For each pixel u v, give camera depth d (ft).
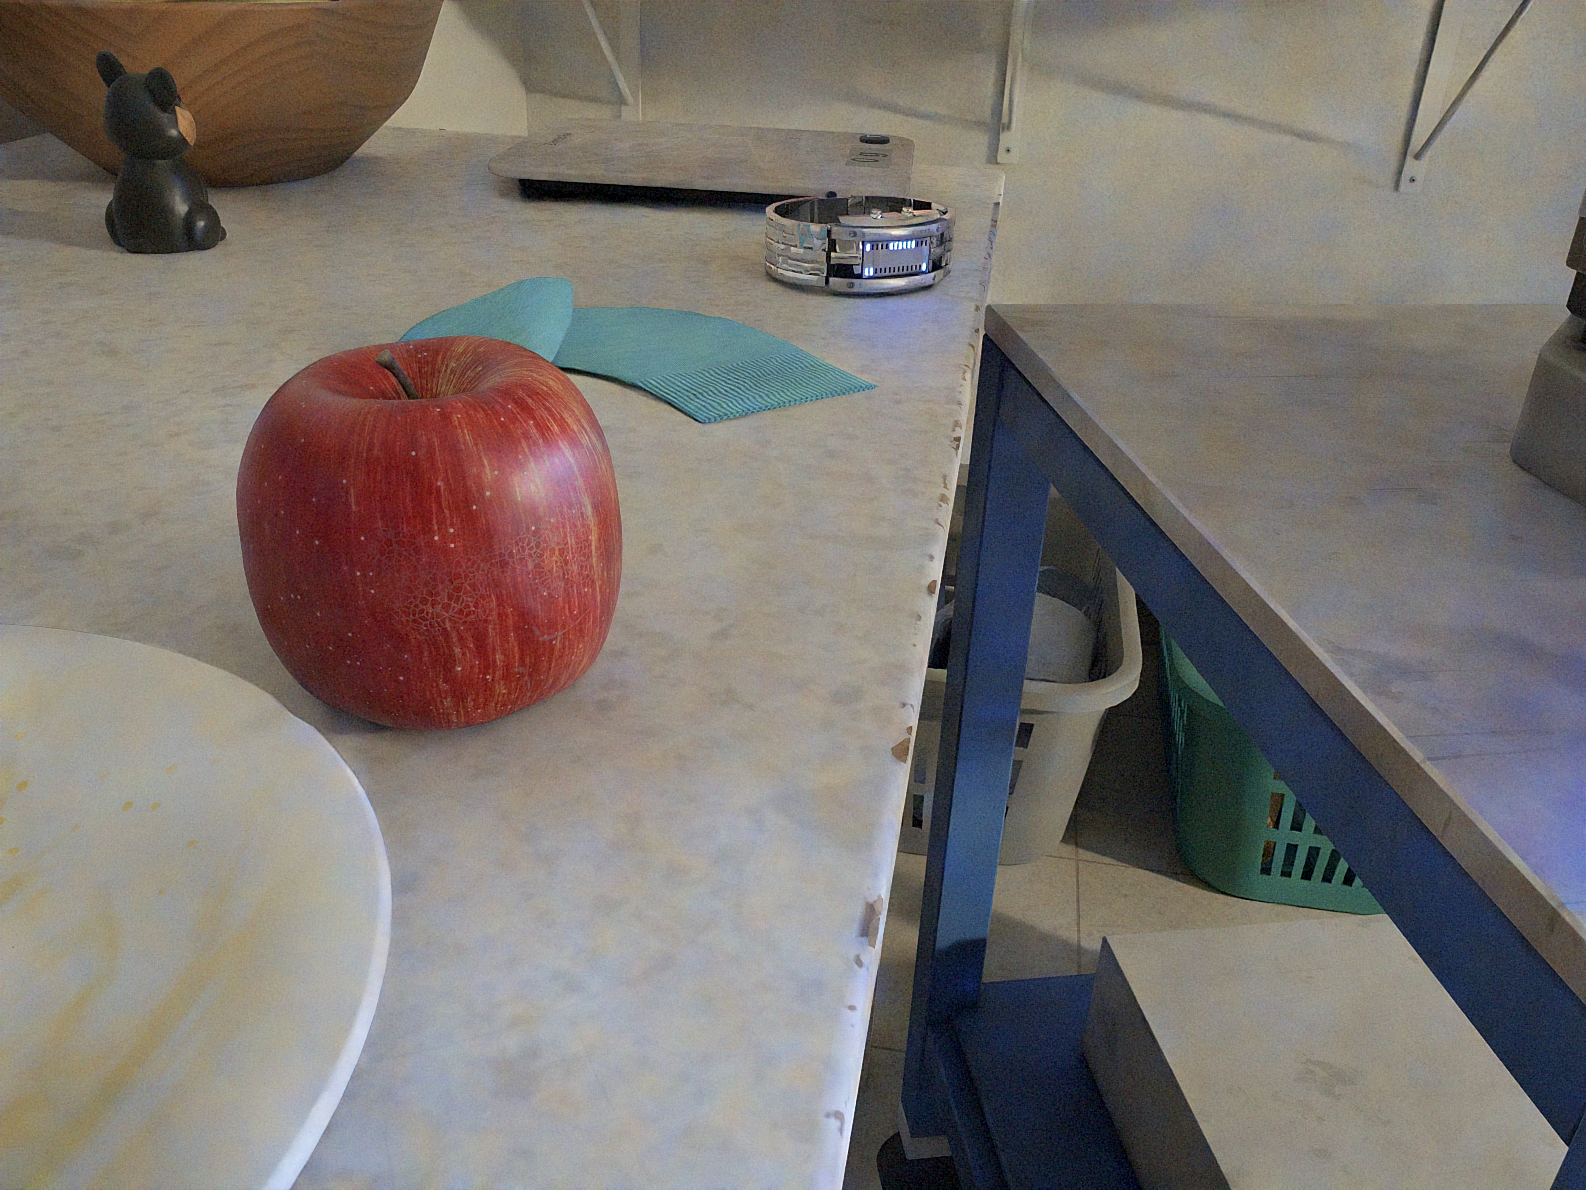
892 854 0.801
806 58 5.123
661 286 1.825
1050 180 5.182
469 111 4.838
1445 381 2.082
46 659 0.812
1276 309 2.412
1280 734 1.399
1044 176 5.179
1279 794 4.509
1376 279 5.152
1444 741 1.175
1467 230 5.017
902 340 1.652
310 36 2.061
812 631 1.000
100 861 0.696
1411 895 1.178
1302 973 2.691
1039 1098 2.800
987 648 2.567
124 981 0.622
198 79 2.027
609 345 1.562
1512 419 1.937
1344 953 2.748
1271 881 4.392
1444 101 4.831
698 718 0.890
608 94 5.307
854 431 1.370
